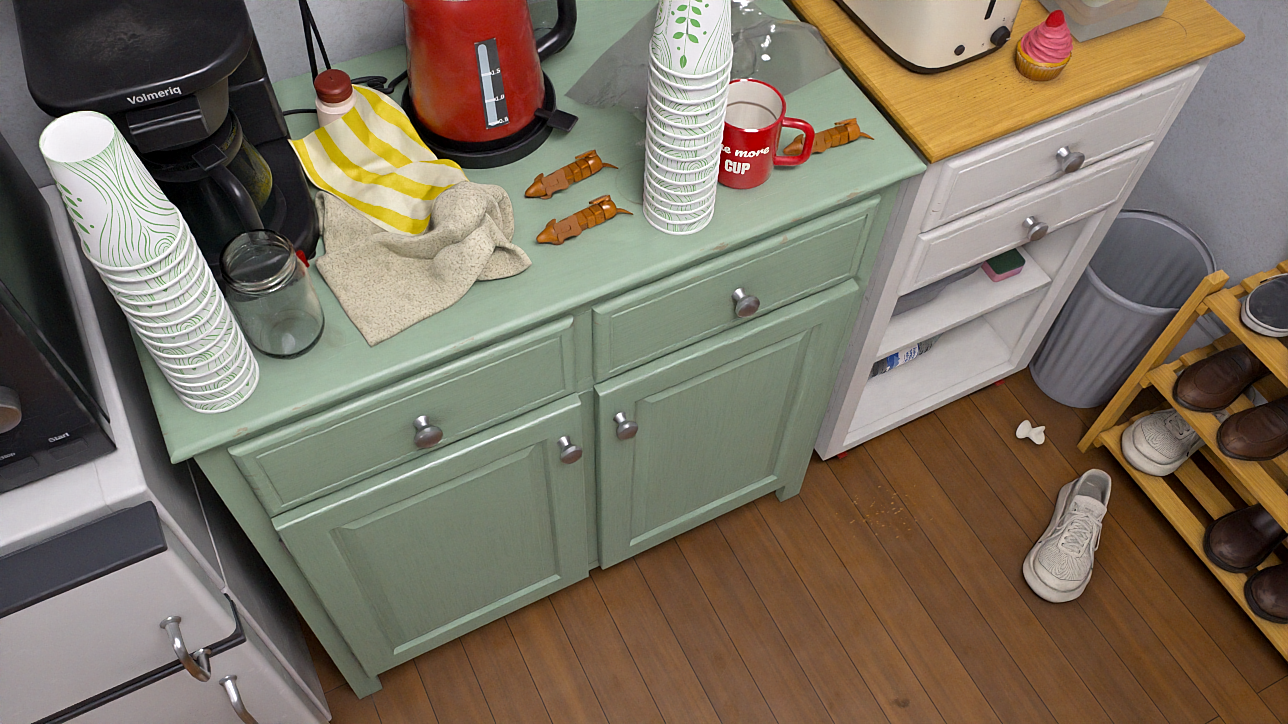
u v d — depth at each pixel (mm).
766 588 1898
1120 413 1953
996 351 2061
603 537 1675
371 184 1200
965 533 1964
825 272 1358
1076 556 1878
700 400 1465
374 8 1314
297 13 1271
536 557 1621
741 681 1807
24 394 923
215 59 914
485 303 1132
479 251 1107
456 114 1184
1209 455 1972
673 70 999
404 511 1322
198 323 948
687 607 1875
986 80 1334
